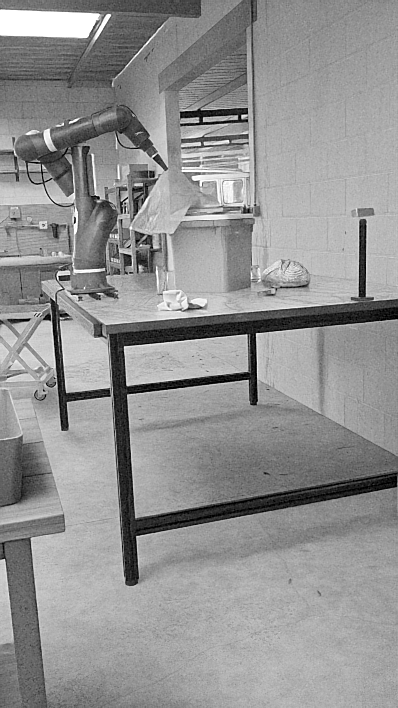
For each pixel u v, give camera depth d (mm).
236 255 2818
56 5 5047
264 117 4420
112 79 8792
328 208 3726
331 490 2425
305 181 3958
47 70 8093
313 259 3960
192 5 5355
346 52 3395
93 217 2760
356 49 3301
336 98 3530
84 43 7000
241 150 21338
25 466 1158
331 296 2499
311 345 4097
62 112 8716
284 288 2841
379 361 3385
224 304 2399
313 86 3750
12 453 974
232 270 2800
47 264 8417
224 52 5201
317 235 3882
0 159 8587
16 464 983
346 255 3590
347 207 3532
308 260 4021
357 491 2462
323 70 3626
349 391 3707
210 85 10239
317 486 2442
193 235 2783
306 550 2419
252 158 4683
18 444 976
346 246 3583
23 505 996
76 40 6835
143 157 7727
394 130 3071
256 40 4420
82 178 2734
